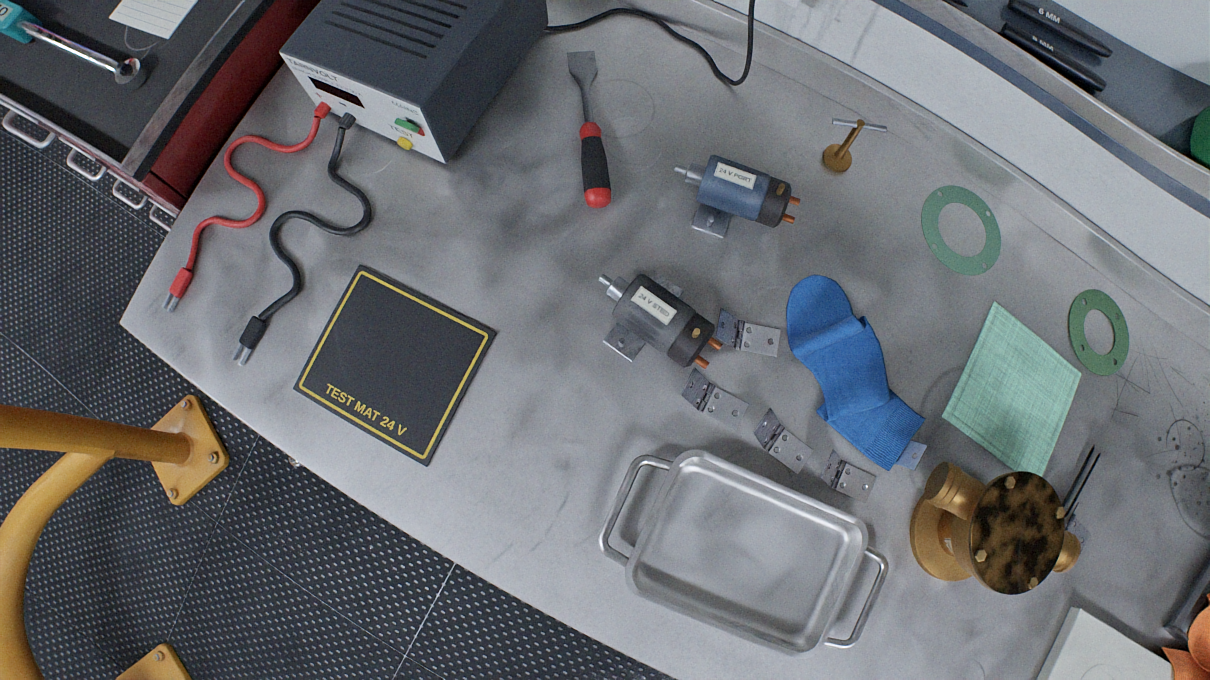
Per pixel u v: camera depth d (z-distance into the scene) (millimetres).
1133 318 691
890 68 655
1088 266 704
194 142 712
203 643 1462
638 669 1474
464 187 716
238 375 674
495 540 643
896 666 615
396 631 1486
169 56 671
